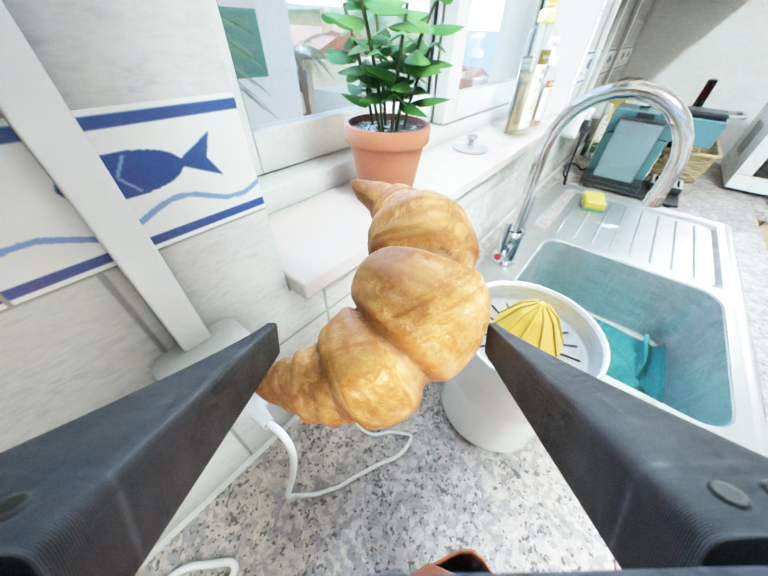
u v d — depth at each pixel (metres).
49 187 0.136
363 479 0.355
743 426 0.417
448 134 0.605
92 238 0.156
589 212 0.908
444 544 0.313
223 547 0.306
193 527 0.317
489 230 0.780
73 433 0.057
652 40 1.295
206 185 0.189
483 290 0.115
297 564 0.298
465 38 0.518
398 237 0.123
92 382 0.187
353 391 0.100
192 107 0.165
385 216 0.129
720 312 0.600
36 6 0.114
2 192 0.127
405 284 0.106
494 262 0.689
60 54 0.123
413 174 0.368
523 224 0.683
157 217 0.175
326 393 0.113
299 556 0.302
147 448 0.056
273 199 0.352
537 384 0.086
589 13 0.729
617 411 0.066
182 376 0.079
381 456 0.375
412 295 0.104
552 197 0.972
